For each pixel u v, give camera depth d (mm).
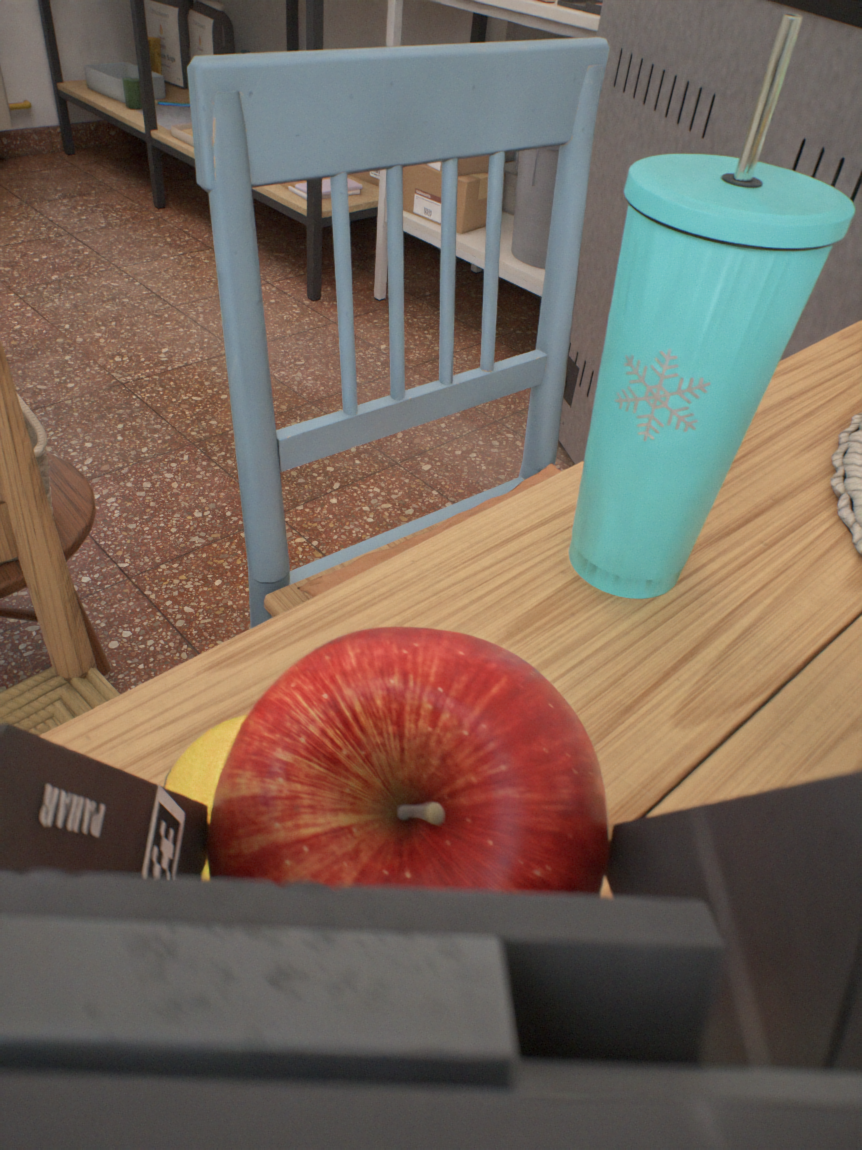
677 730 327
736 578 401
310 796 139
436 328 2312
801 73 1051
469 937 50
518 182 1950
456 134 711
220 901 52
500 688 143
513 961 51
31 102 3052
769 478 470
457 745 141
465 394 863
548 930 51
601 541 370
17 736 74
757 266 275
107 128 3262
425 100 674
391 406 805
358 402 1976
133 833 110
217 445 1791
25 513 603
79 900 51
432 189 2138
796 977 86
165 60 3079
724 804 106
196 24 2915
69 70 3080
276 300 2361
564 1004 52
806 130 1052
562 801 137
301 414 1914
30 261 2419
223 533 1573
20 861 76
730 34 1173
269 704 146
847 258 1008
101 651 1253
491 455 1852
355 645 150
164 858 125
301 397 1971
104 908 51
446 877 135
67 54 3048
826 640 375
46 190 2867
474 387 866
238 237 624
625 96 1455
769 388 554
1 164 3029
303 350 2149
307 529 1603
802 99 1053
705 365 301
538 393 944
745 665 357
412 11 2472
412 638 150
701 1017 52
